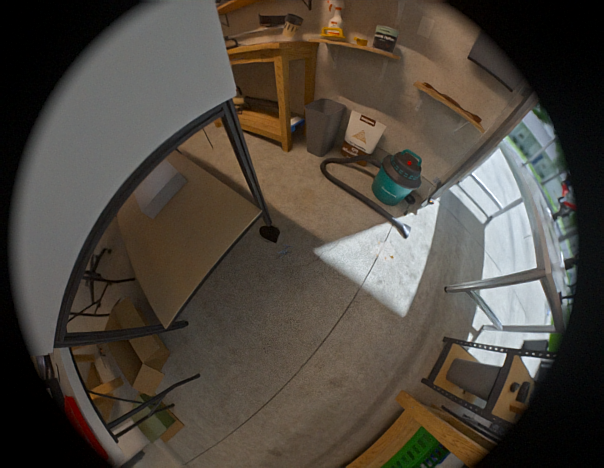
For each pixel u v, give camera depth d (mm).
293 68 789
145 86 108
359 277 893
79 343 149
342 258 937
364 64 529
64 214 90
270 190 1121
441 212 1039
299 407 631
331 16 304
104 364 584
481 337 627
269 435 545
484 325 641
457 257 895
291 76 869
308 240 981
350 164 1204
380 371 685
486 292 757
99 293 849
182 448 405
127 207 890
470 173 980
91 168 111
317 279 900
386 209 1048
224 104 272
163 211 837
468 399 381
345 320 813
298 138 1340
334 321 815
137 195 768
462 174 641
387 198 991
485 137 355
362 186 1120
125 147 151
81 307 768
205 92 205
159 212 837
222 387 674
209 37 109
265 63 824
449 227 988
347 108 904
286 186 1129
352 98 805
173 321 642
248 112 1339
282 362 742
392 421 523
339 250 954
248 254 962
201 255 726
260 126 1203
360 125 914
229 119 316
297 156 1243
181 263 714
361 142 998
